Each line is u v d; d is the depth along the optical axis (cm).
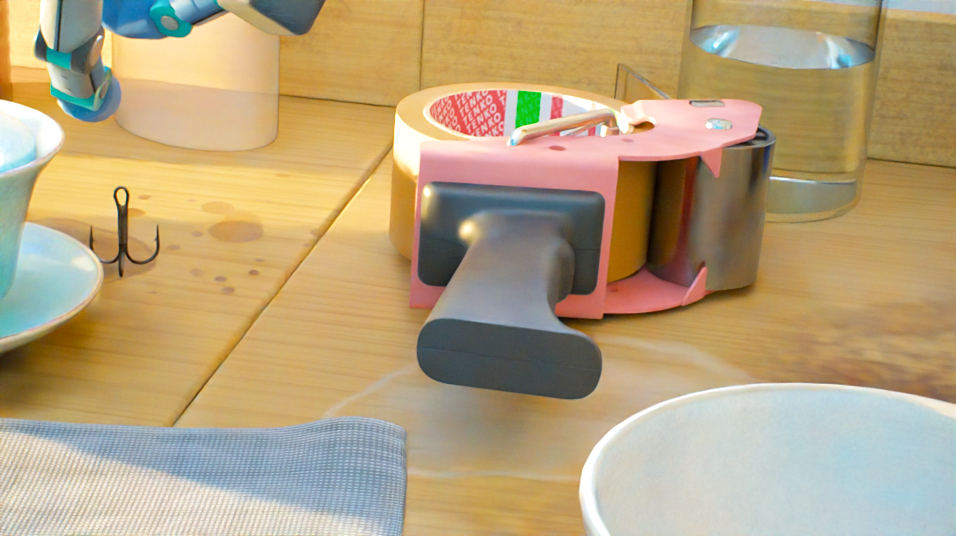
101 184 73.8
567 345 50.7
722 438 43.6
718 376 59.2
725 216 64.2
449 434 54.1
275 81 87.6
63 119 82.1
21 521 47.2
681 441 43.0
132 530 47.1
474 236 58.8
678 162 64.2
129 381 56.3
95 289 57.0
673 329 62.8
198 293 63.4
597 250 60.5
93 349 58.4
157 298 62.7
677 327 63.0
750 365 60.2
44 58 48.5
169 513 48.1
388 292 64.5
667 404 42.7
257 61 87.4
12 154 54.6
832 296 66.7
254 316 62.0
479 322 50.9
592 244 60.3
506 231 58.3
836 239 72.7
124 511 48.0
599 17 83.5
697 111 66.9
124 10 53.0
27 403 54.4
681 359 60.4
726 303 65.4
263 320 61.4
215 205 72.2
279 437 52.4
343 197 74.1
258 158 78.3
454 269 60.5
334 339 60.3
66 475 49.6
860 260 70.5
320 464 50.9
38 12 88.7
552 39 84.3
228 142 80.2
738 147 63.4
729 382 58.8
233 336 60.1
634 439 41.7
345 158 79.0
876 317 65.0
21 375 56.2
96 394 55.3
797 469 44.2
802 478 44.2
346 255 67.8
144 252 66.9
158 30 53.1
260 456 51.3
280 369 57.8
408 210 64.9
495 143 61.1
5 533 46.6
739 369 59.9
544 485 51.3
